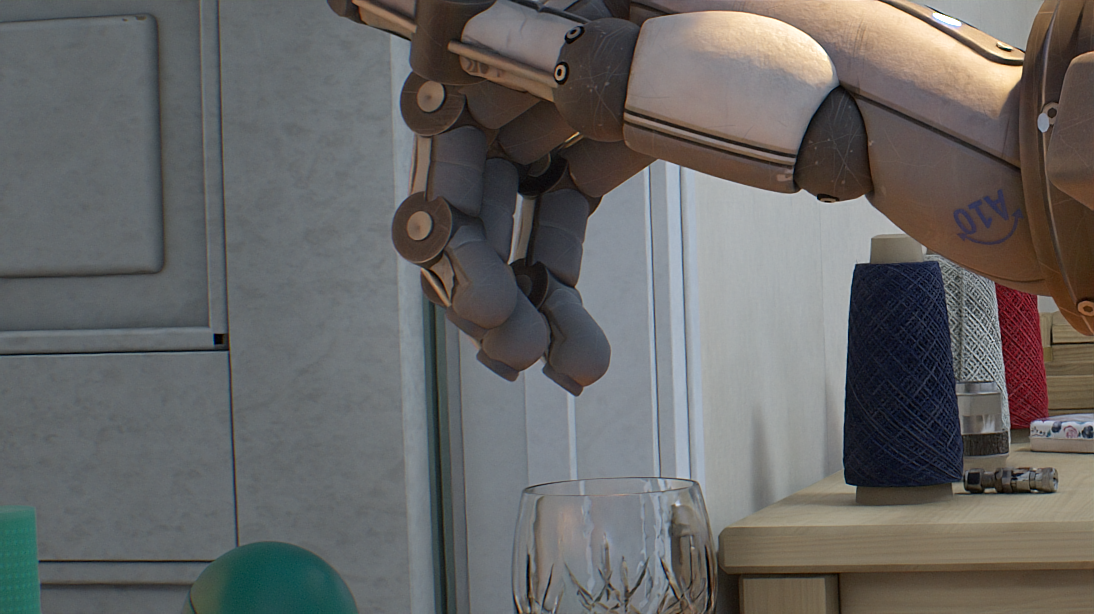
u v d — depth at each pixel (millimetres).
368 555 1690
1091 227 439
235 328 1699
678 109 461
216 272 1702
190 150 1715
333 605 400
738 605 1911
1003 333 2355
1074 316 459
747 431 1953
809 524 1823
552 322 506
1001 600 1823
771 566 1813
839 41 464
